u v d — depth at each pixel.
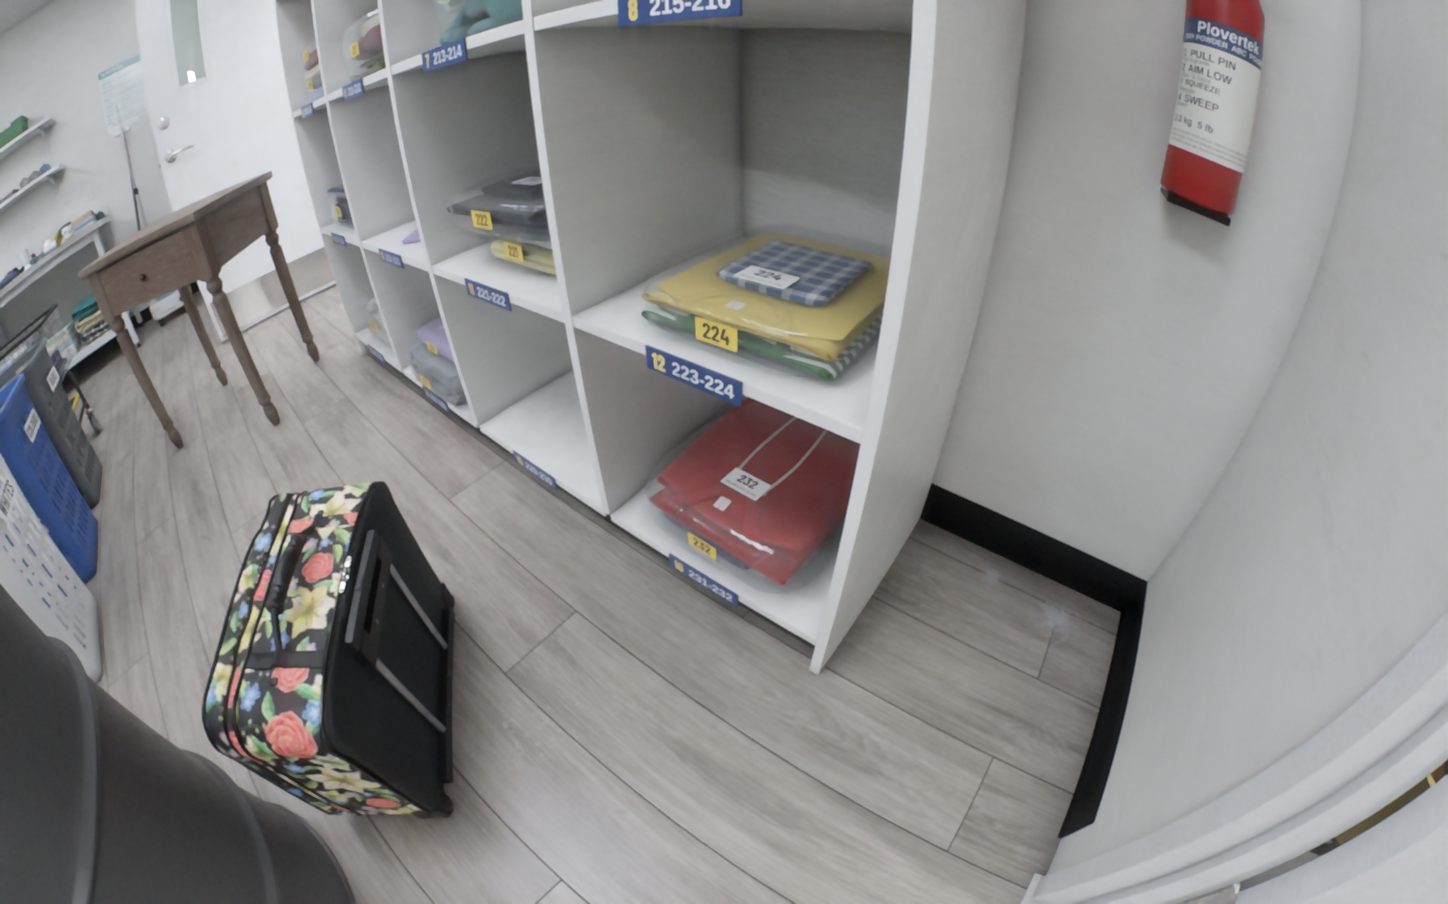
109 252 0.946
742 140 0.905
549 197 0.656
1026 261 0.728
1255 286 0.493
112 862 0.160
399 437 1.390
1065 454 0.838
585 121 0.638
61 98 1.262
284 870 0.411
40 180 1.333
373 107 1.083
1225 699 0.376
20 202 1.295
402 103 0.792
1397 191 0.196
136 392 1.745
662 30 0.659
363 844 0.586
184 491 1.205
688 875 0.604
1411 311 0.193
